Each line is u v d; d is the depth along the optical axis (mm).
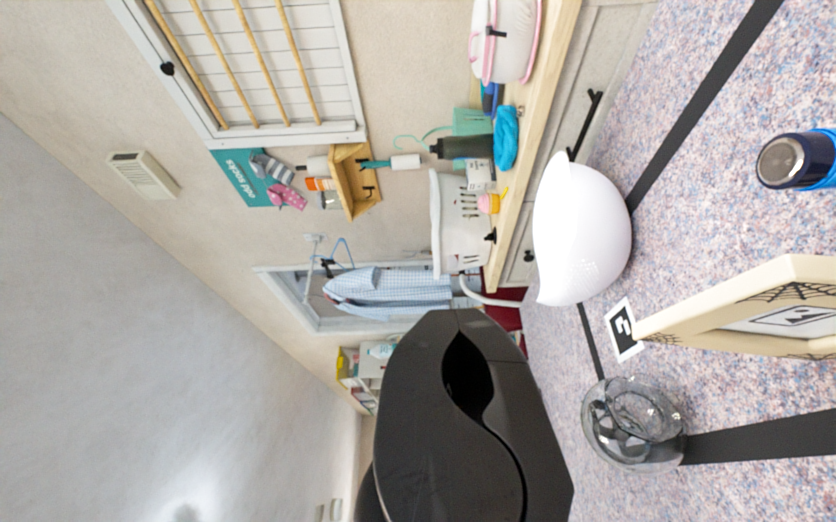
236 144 1169
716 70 368
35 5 863
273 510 2792
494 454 113
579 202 497
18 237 1136
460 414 126
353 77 1015
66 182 1294
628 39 566
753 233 334
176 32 915
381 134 1208
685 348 430
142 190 1337
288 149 1253
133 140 1205
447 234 1094
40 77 1014
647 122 486
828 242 271
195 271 1947
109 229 1460
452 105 1120
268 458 2745
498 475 107
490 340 161
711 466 397
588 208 493
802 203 289
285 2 863
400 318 2795
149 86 1044
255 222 1596
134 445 1538
